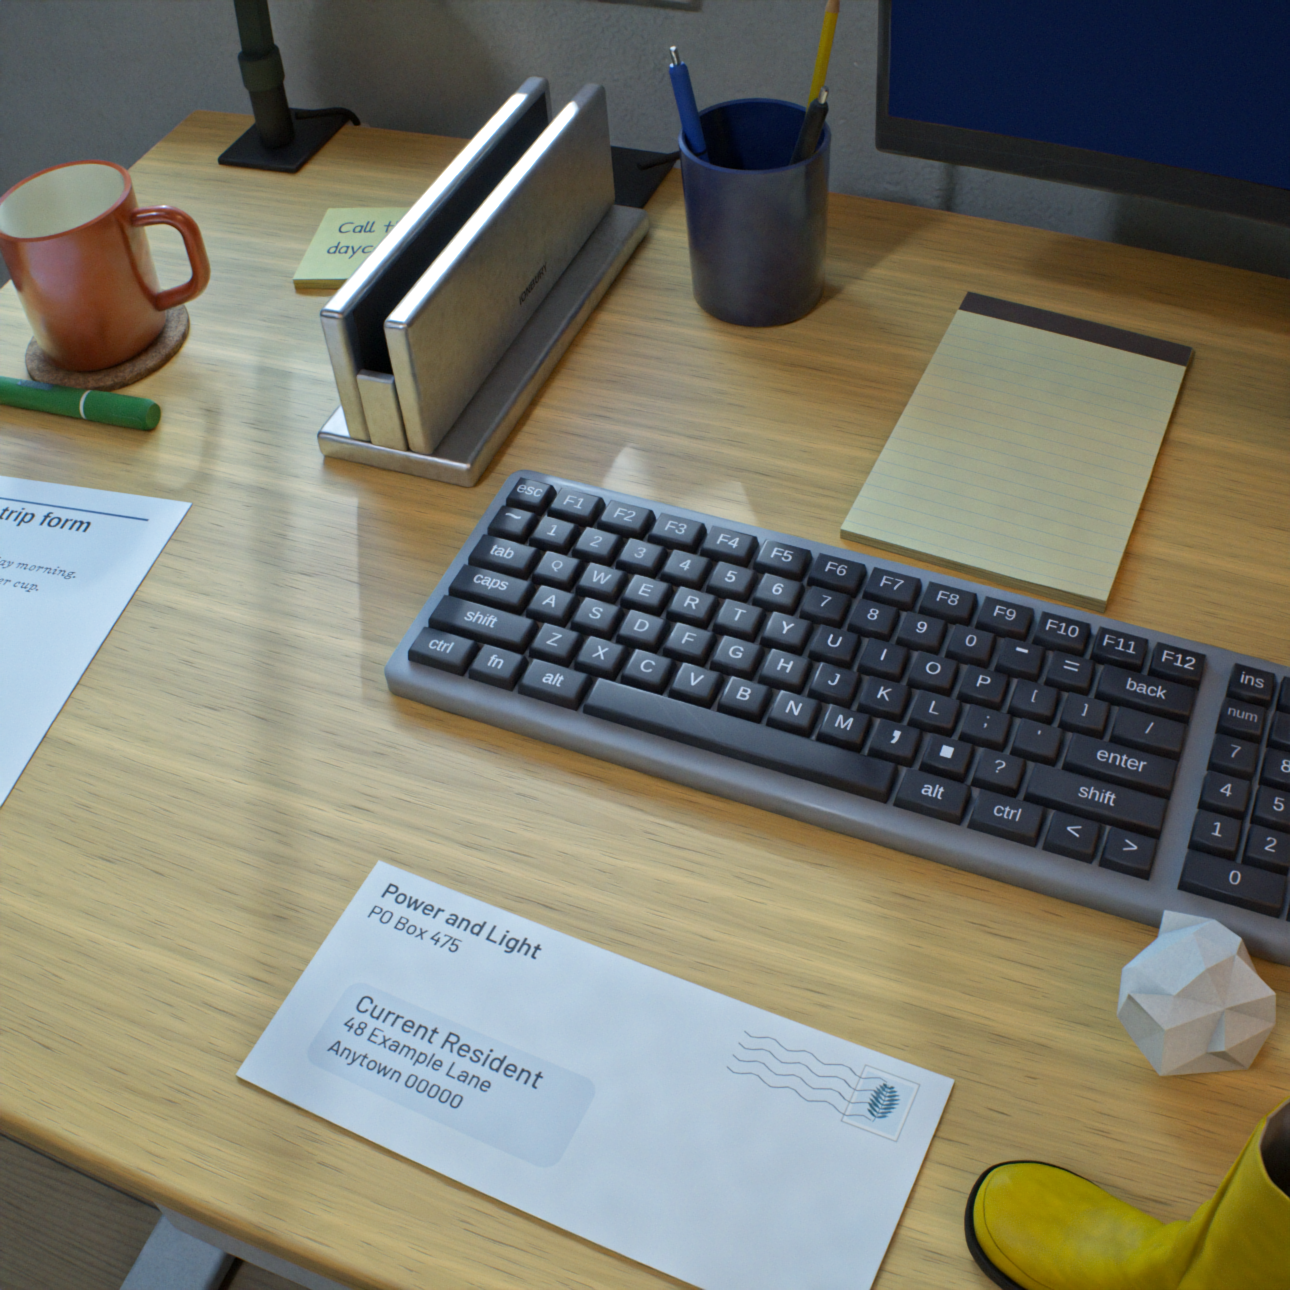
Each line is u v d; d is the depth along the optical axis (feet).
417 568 2.404
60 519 2.540
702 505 2.455
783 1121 1.752
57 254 2.578
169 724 2.224
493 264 2.530
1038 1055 1.788
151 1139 1.784
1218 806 1.926
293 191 3.198
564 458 2.552
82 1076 1.845
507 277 2.592
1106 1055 1.780
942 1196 1.681
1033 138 2.120
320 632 2.326
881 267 2.862
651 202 3.060
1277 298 2.743
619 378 2.684
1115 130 2.060
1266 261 2.941
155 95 3.722
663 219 3.015
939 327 2.728
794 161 2.538
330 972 1.923
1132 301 2.754
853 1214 1.669
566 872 2.011
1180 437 2.497
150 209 2.654
